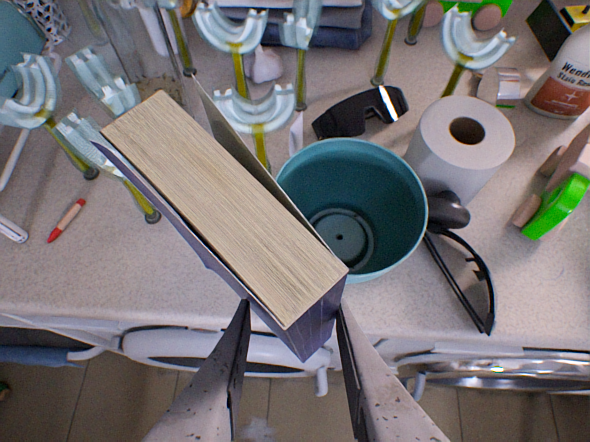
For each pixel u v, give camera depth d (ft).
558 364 2.129
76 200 1.678
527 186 1.742
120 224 1.630
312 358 2.422
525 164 1.795
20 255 1.562
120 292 1.501
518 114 1.929
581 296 1.519
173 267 1.549
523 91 1.998
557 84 1.765
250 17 1.405
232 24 1.971
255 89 1.977
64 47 2.097
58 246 1.582
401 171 1.391
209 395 0.435
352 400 0.486
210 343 2.155
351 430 3.901
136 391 4.032
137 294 1.499
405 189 1.413
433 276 1.548
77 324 1.879
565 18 1.949
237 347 0.530
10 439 3.818
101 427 3.879
